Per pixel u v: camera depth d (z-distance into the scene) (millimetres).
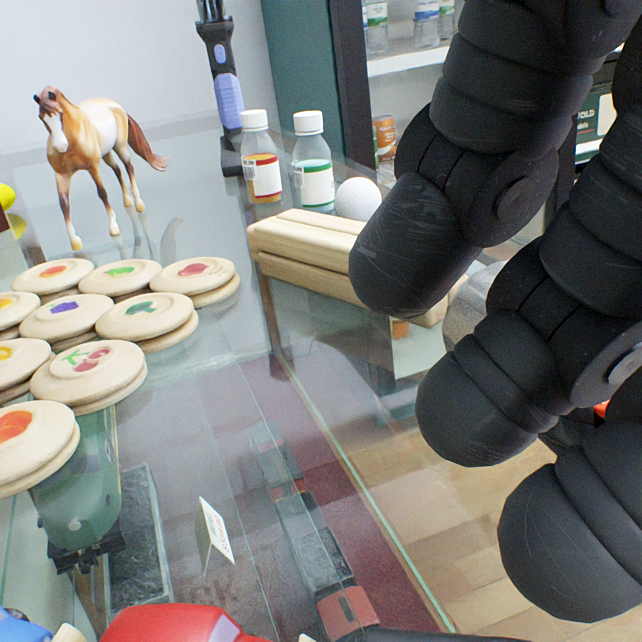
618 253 74
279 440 1194
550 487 68
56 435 308
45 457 298
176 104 1773
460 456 89
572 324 80
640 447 63
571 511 65
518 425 86
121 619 169
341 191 553
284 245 452
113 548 568
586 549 63
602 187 74
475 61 83
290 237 443
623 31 81
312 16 1382
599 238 75
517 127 84
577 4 73
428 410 90
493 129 85
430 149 94
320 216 467
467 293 272
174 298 427
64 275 502
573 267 77
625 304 75
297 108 1671
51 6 1580
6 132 1661
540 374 83
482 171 88
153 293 441
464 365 88
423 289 98
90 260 1073
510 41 79
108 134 630
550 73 81
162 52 1708
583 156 1876
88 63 1660
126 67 1694
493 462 89
